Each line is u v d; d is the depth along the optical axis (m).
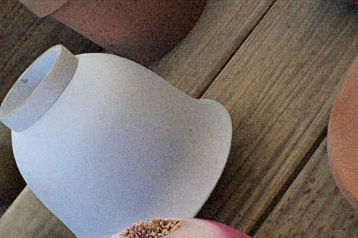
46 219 0.319
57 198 0.229
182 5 0.398
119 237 0.162
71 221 0.237
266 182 0.245
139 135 0.223
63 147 0.219
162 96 0.236
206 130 0.242
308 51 0.286
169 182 0.227
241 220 0.240
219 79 0.332
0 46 0.477
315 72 0.271
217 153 0.237
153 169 0.225
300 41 0.297
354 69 0.215
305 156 0.242
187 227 0.158
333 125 0.203
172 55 0.400
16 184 0.401
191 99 0.255
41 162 0.223
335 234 0.201
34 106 0.221
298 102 0.265
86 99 0.221
